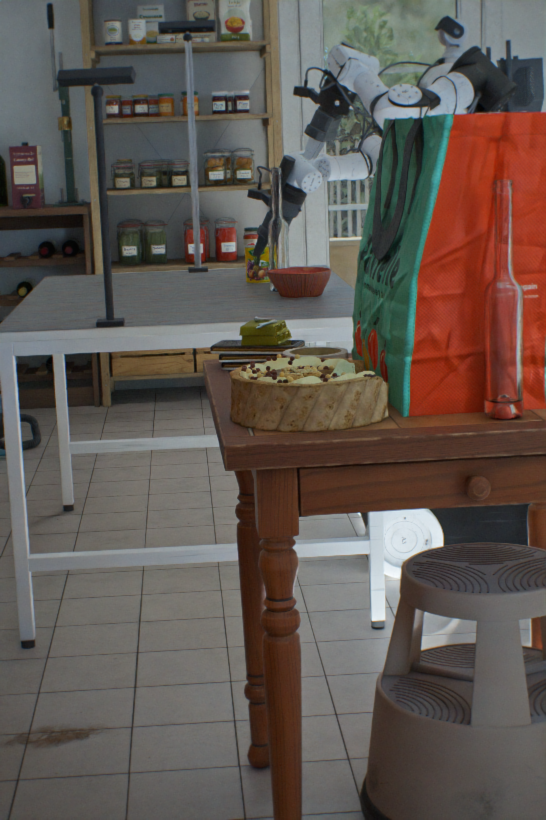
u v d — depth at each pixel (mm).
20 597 3151
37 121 6173
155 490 4568
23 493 3107
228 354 2339
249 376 1887
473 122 1866
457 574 2241
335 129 3498
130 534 4069
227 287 3756
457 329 1905
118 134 6209
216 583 3594
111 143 6214
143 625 3302
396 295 1939
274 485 1830
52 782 2506
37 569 3141
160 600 3477
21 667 3064
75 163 6220
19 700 2882
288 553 1861
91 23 6070
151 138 6222
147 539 4012
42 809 2405
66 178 6053
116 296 3637
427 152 1935
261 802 2403
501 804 2133
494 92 3342
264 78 6206
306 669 2994
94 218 5875
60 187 6236
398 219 1994
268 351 2321
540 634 2525
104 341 3051
